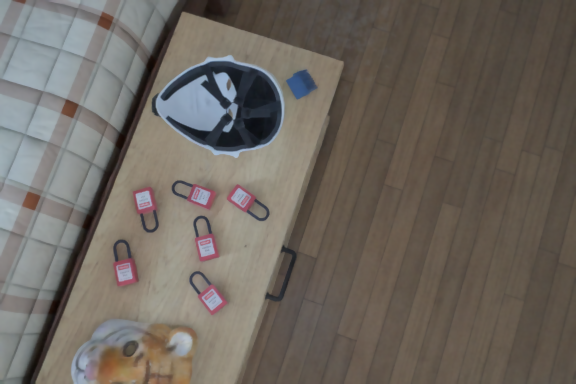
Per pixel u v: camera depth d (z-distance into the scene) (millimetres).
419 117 1773
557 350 1637
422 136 1762
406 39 1820
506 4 1829
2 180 1161
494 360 1638
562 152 1738
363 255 1704
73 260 1323
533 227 1701
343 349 1658
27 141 1172
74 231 1282
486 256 1691
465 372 1635
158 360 1166
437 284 1681
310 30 1837
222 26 1355
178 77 1232
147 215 1280
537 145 1745
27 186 1158
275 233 1263
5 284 1138
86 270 1263
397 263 1696
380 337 1660
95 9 1220
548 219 1704
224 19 1854
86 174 1256
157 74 1341
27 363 1253
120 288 1253
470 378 1631
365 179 1744
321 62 1330
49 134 1176
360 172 1749
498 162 1739
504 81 1784
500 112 1767
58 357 1232
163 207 1282
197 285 1249
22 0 1247
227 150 1251
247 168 1291
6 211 1149
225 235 1266
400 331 1661
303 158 1291
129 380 1154
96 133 1250
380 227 1717
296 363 1656
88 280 1259
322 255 1708
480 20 1823
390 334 1661
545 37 1805
